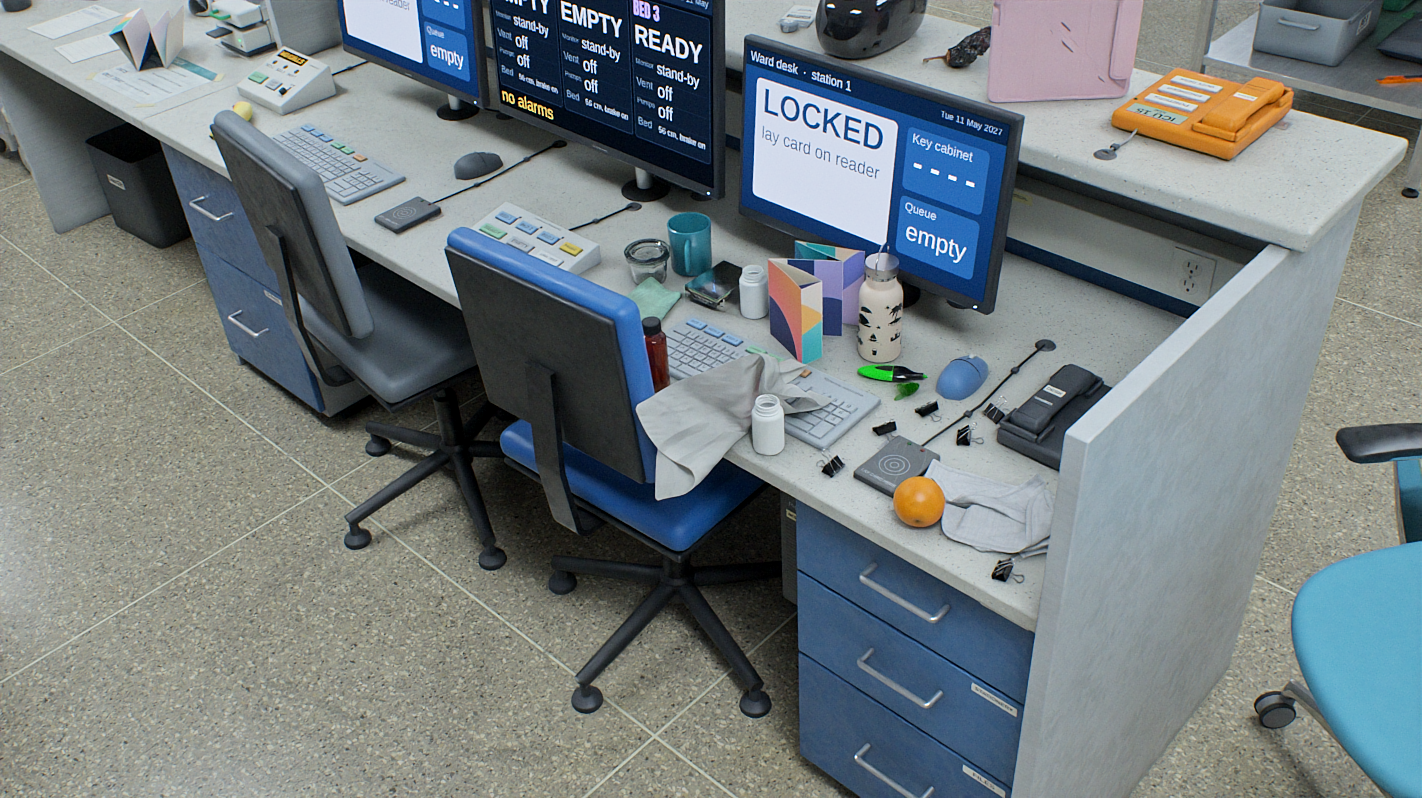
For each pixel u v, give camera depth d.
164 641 2.707
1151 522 1.705
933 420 1.965
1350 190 1.737
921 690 1.941
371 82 3.133
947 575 1.723
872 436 1.947
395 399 2.519
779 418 1.888
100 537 2.980
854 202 2.069
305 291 2.515
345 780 2.398
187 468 3.164
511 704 2.517
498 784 2.370
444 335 2.614
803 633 2.101
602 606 2.712
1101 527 1.557
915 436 1.940
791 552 2.201
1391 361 3.215
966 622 1.785
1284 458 2.130
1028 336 2.128
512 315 2.011
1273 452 2.057
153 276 3.914
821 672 2.119
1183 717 2.346
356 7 2.872
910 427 1.958
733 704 2.484
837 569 1.944
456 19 2.628
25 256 4.060
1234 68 4.040
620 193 2.608
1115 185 1.826
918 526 1.767
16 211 4.308
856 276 2.125
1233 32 4.223
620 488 2.206
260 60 3.287
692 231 2.361
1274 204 1.719
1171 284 2.073
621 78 2.341
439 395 2.872
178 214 4.034
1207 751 2.333
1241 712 2.397
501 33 2.537
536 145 2.805
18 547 2.969
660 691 2.521
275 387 3.415
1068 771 1.894
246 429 3.276
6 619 2.786
